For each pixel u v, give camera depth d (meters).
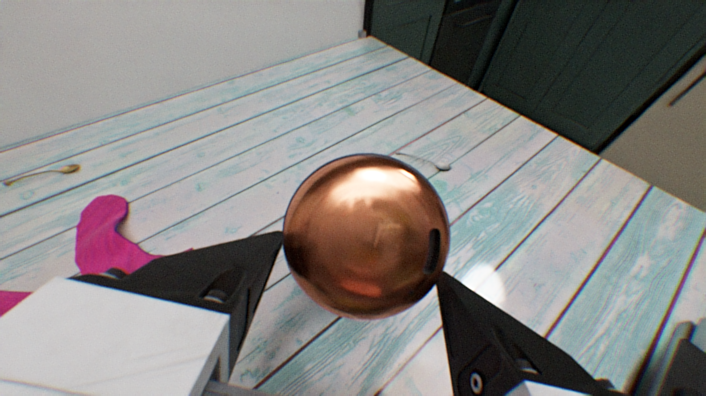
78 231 0.373
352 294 0.106
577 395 0.071
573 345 0.310
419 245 0.104
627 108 1.199
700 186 1.117
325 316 0.322
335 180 0.105
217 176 0.454
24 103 0.462
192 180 0.447
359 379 0.284
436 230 0.110
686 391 0.240
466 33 1.286
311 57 0.727
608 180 0.475
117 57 0.500
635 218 0.425
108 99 0.531
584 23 1.177
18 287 0.332
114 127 0.524
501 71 1.542
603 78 1.220
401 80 0.666
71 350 0.052
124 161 0.469
